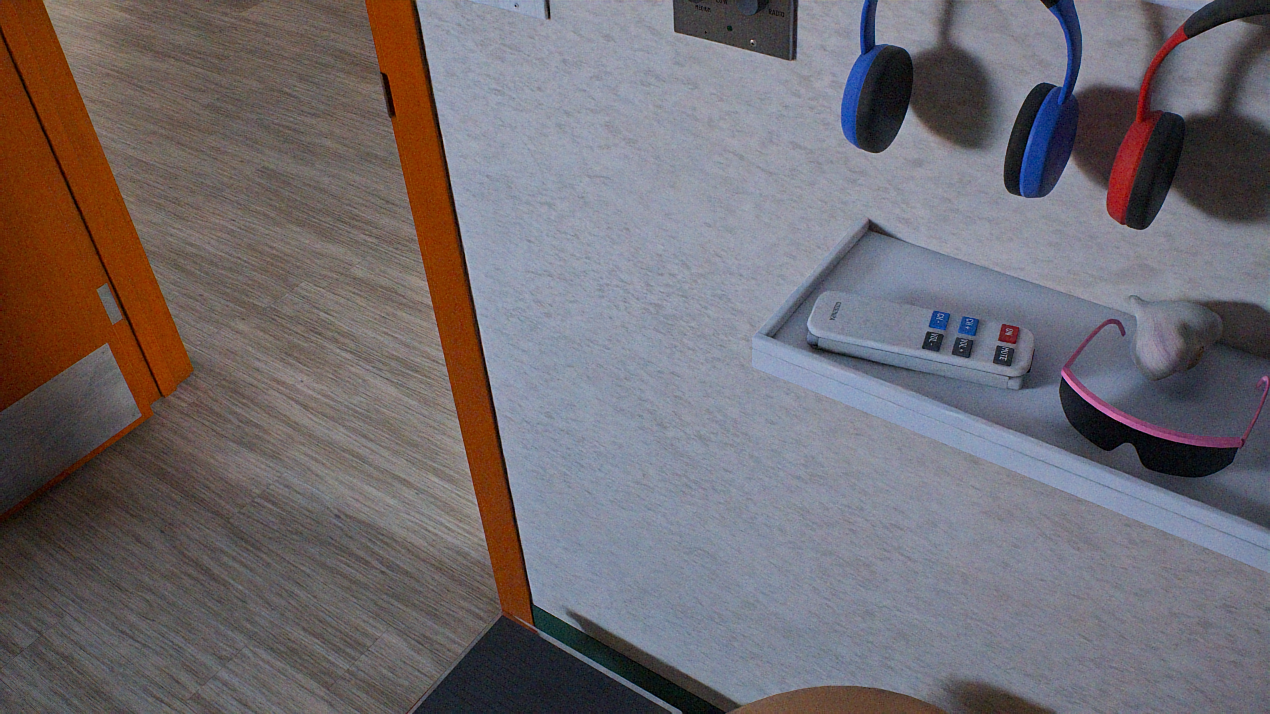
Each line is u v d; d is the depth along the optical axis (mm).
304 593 2019
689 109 1043
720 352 1216
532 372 1451
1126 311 898
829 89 942
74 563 2101
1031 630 1182
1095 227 872
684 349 1248
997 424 799
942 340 856
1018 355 838
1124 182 745
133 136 3310
